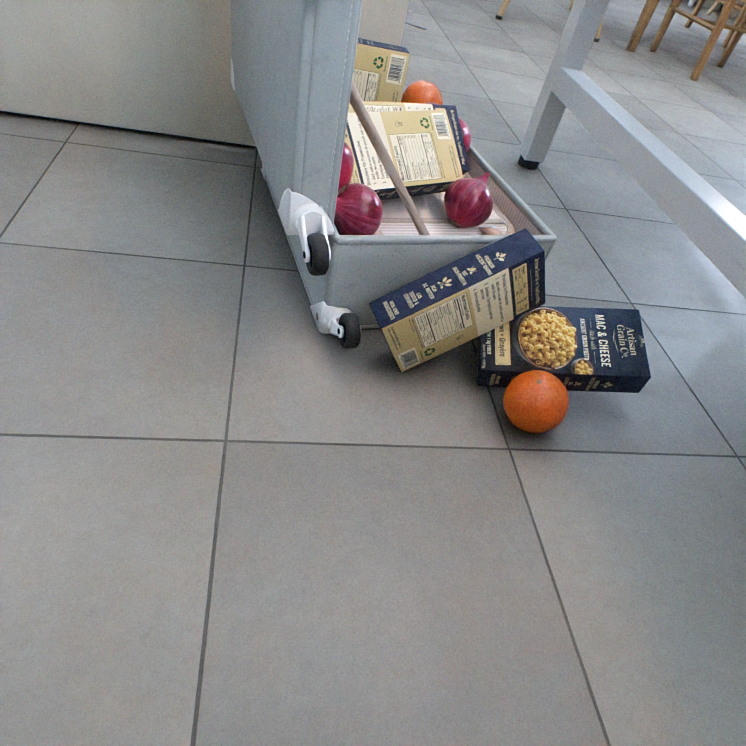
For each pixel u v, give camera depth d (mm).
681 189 792
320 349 721
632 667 503
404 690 452
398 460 617
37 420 564
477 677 470
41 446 544
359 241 656
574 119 1669
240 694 428
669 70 2491
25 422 560
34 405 576
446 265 655
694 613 554
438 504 586
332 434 625
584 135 1577
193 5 914
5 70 951
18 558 467
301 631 469
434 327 665
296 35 498
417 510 576
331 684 445
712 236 732
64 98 993
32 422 561
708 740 471
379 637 478
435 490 598
